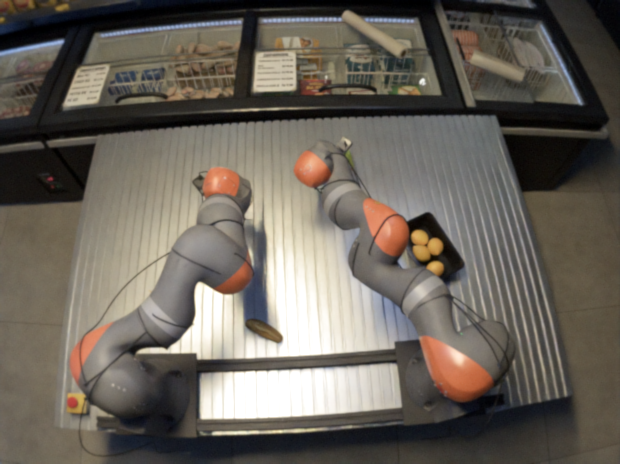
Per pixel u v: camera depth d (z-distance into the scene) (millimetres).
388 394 1432
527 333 1526
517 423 2168
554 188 2874
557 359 1476
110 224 1718
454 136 1940
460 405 1228
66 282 2521
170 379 1299
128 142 1912
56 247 2629
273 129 1944
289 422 1357
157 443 2114
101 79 2214
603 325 2415
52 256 2599
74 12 2471
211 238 1071
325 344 1511
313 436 2157
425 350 1099
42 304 2448
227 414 1395
